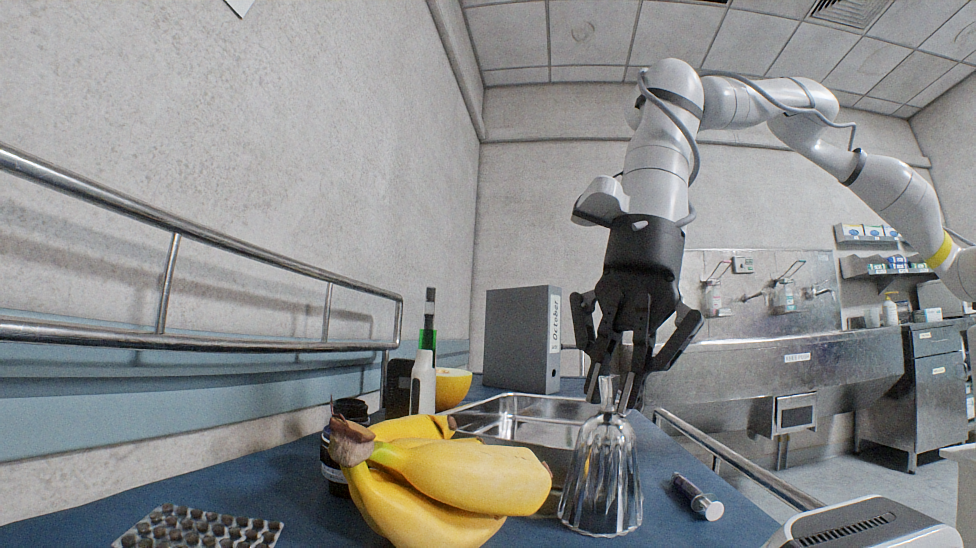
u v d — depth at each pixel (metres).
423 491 0.158
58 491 0.149
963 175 1.273
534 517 0.237
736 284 1.745
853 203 1.735
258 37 0.443
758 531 0.163
